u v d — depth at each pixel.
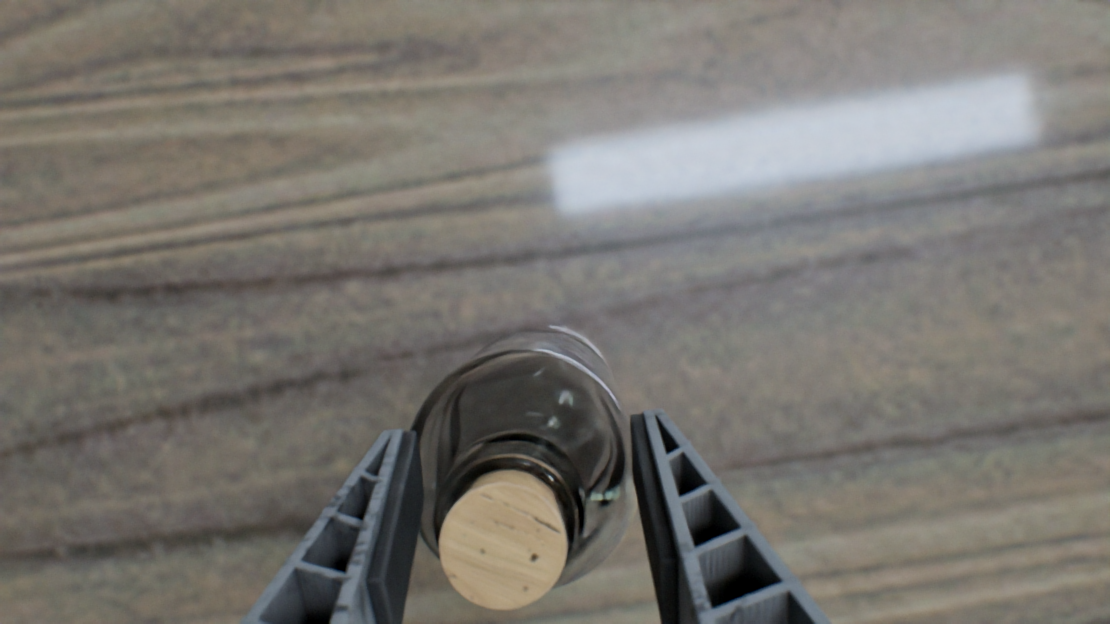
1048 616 0.195
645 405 0.197
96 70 0.199
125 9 0.198
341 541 0.105
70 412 0.203
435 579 0.201
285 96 0.197
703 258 0.194
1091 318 0.191
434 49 0.195
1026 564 0.195
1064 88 0.189
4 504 0.204
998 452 0.194
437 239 0.197
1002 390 0.193
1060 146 0.190
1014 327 0.192
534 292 0.197
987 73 0.190
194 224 0.199
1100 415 0.192
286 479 0.201
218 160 0.198
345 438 0.200
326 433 0.200
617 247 0.195
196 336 0.200
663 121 0.193
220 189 0.199
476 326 0.197
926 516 0.195
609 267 0.195
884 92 0.191
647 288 0.195
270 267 0.199
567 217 0.195
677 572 0.096
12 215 0.201
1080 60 0.189
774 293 0.194
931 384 0.194
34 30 0.199
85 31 0.198
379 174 0.197
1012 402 0.193
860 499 0.195
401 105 0.196
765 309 0.194
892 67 0.191
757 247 0.194
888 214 0.192
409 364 0.199
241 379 0.200
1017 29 0.189
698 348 0.195
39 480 0.204
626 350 0.196
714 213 0.194
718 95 0.193
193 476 0.202
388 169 0.197
